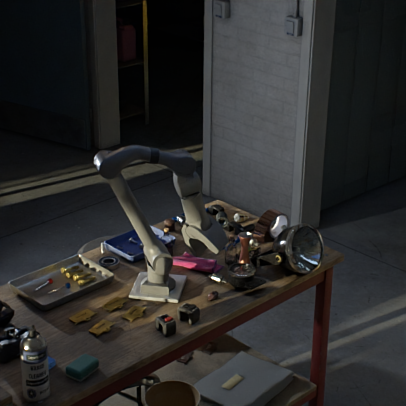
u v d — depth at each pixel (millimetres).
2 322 2622
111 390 2475
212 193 5376
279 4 4587
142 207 5244
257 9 4703
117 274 2910
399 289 4433
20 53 6002
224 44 4948
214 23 4958
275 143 4883
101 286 2830
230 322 2760
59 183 5542
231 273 2812
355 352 3943
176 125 6493
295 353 3929
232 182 5221
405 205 5306
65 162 5845
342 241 4884
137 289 2802
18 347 2479
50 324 2643
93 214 5154
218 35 4962
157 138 6254
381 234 4965
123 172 5708
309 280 2994
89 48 5839
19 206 5240
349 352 3942
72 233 4937
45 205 5256
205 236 2736
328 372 3808
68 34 5737
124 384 2505
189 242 2787
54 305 2716
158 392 3037
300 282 2915
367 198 5389
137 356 2500
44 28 5821
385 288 4440
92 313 2683
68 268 2908
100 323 2634
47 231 4956
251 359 3322
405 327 4129
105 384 2413
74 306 2733
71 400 2341
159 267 2730
